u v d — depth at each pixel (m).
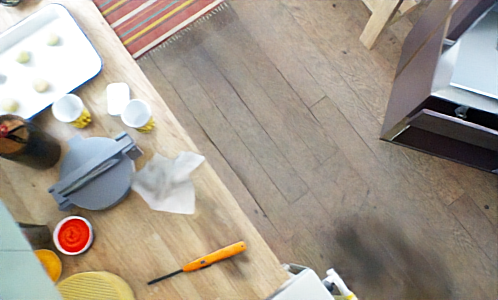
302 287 1.160
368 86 2.247
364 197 2.132
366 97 2.235
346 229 2.099
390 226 2.105
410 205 2.127
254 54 2.274
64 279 1.158
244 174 2.145
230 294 1.156
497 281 2.060
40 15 1.270
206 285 1.160
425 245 2.089
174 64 2.256
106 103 1.257
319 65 2.267
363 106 2.225
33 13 1.262
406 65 2.008
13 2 1.303
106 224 1.188
